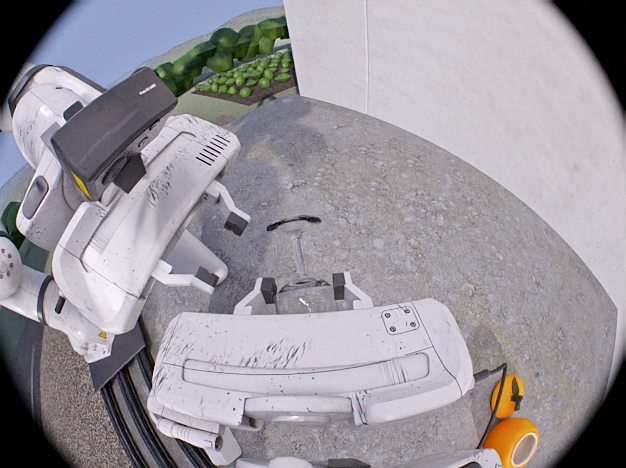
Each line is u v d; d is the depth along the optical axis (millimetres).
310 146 641
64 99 63
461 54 346
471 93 416
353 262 408
